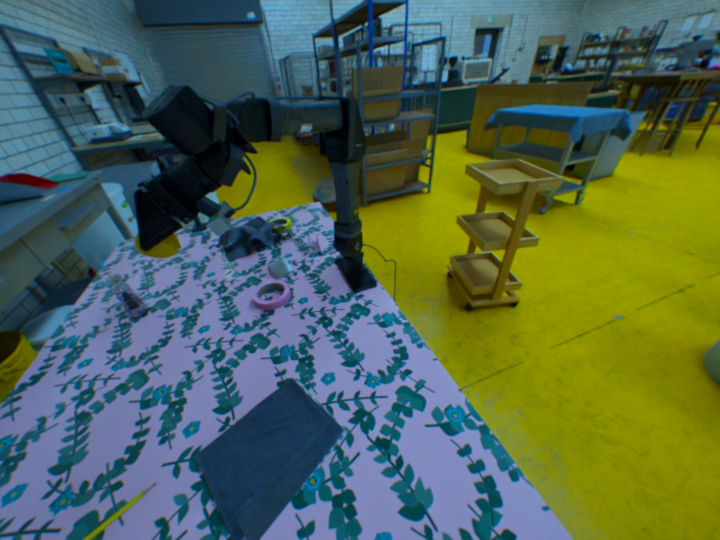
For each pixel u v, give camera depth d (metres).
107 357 0.638
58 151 2.314
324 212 1.253
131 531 0.379
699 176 3.198
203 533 0.372
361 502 0.388
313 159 5.262
